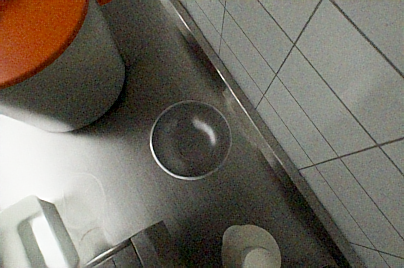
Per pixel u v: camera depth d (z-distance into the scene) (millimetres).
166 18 645
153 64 604
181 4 583
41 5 343
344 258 424
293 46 299
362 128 265
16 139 553
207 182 518
